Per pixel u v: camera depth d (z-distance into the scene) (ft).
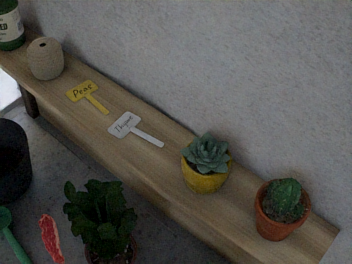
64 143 3.815
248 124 2.245
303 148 2.059
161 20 2.226
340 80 1.672
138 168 2.362
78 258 3.076
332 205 2.140
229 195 2.258
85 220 2.392
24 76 2.855
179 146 2.474
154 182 2.303
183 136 2.525
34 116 3.998
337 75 1.669
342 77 1.656
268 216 1.959
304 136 2.008
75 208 2.434
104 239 2.404
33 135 3.868
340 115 1.777
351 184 1.958
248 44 1.916
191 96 2.442
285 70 1.855
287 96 1.938
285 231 1.906
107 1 2.445
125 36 2.533
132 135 2.520
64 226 3.253
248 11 1.799
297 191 1.839
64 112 2.631
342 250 2.287
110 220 2.632
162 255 3.123
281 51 1.807
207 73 2.231
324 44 1.626
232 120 2.317
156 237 3.223
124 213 2.553
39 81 2.821
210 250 3.159
